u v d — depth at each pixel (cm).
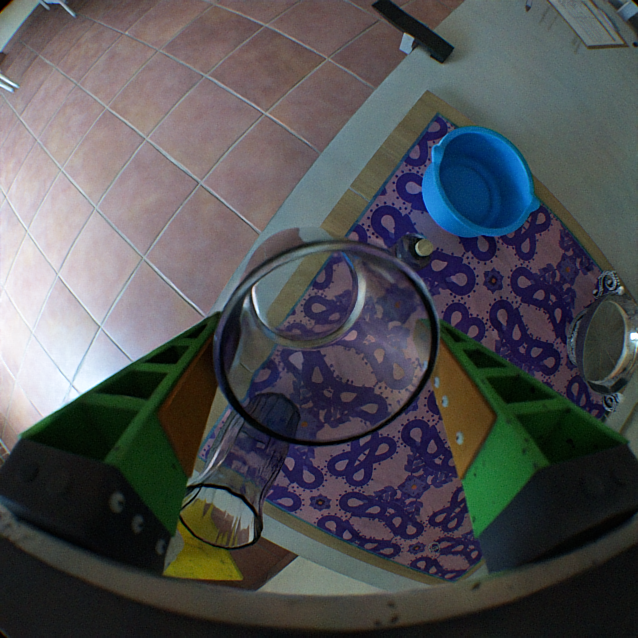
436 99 34.1
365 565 43.6
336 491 40.2
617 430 40.4
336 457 39.6
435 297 37.0
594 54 31.9
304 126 116.5
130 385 6.1
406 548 41.5
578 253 35.8
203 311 126.0
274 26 109.7
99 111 115.3
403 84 35.1
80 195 120.7
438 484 40.0
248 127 116.9
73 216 121.9
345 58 111.9
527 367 37.8
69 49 108.5
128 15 106.6
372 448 39.4
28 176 119.1
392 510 40.5
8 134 115.3
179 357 7.6
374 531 41.1
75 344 129.2
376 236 36.4
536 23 32.0
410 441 39.2
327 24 109.2
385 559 42.0
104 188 120.3
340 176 37.0
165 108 115.6
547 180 36.1
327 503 40.5
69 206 121.3
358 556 41.9
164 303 126.0
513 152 28.0
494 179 34.4
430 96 34.1
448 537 41.2
